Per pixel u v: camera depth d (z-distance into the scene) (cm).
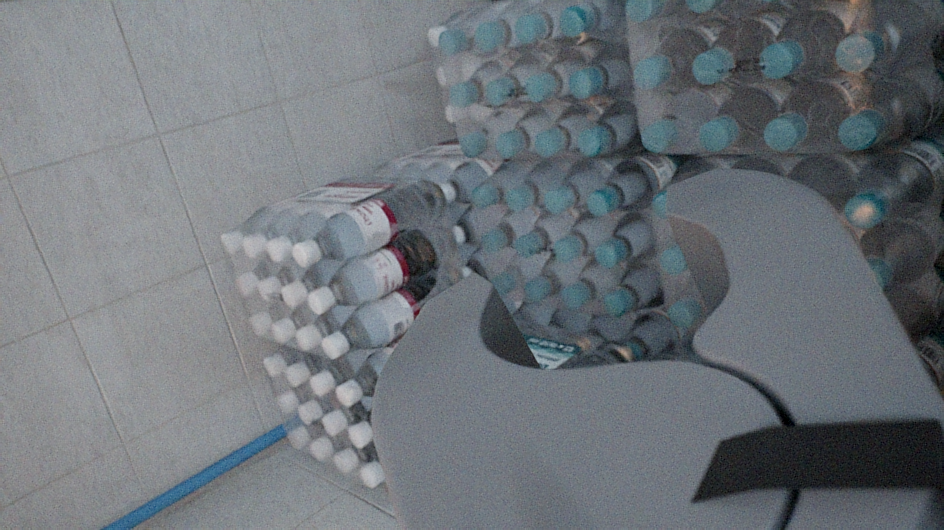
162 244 114.0
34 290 103.2
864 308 9.4
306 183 129.3
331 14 129.1
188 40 113.4
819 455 7.7
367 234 97.1
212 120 117.2
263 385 128.0
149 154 111.3
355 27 132.6
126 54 107.8
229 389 124.0
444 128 148.8
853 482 7.2
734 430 8.8
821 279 10.3
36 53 100.3
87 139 105.5
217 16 116.0
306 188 129.4
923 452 7.2
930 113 67.3
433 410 12.2
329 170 132.0
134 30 108.2
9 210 100.1
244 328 124.4
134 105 109.2
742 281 11.1
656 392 9.9
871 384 8.4
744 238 12.1
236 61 118.7
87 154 105.8
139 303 112.7
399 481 11.0
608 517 8.6
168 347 116.3
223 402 123.4
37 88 100.8
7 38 97.9
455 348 13.7
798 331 9.6
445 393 12.4
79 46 103.6
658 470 8.8
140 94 109.6
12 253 100.9
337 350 97.9
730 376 9.5
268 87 122.8
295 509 113.0
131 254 111.2
